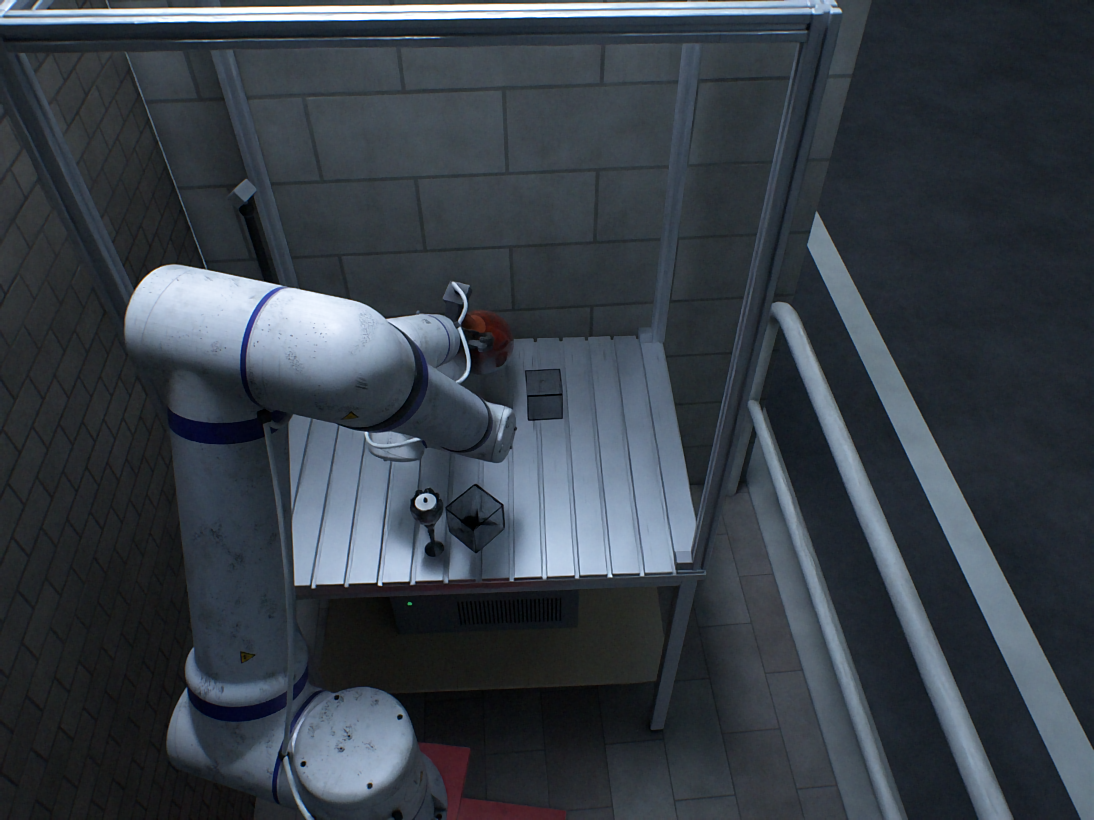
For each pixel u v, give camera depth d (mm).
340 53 1604
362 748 1120
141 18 819
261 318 872
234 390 900
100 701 1321
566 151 1798
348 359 859
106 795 1320
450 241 1937
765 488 2692
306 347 857
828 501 2809
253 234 1534
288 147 1733
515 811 2017
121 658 1399
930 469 2902
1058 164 4233
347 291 2014
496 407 1451
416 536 1648
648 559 1602
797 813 2030
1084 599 2566
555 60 1652
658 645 2074
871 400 3123
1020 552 2678
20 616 1122
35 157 913
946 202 3999
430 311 2082
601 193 1881
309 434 1821
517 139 1767
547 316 2128
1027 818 2140
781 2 855
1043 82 4823
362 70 1631
